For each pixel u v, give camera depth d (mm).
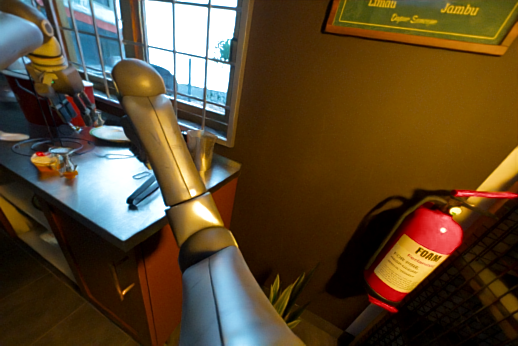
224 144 819
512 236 560
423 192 610
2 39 309
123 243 395
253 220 966
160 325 707
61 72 433
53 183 502
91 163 631
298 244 906
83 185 521
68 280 1015
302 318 1100
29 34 350
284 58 625
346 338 1013
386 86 546
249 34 640
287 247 942
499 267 604
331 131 653
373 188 668
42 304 900
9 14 332
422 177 596
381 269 625
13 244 1122
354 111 602
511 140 486
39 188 476
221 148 873
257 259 1070
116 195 514
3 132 674
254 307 123
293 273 995
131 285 525
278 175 805
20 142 623
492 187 536
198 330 114
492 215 477
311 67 604
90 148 724
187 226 264
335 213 765
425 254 523
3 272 983
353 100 592
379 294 638
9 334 788
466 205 491
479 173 536
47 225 794
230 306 123
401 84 531
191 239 264
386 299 628
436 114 525
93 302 843
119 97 282
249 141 799
